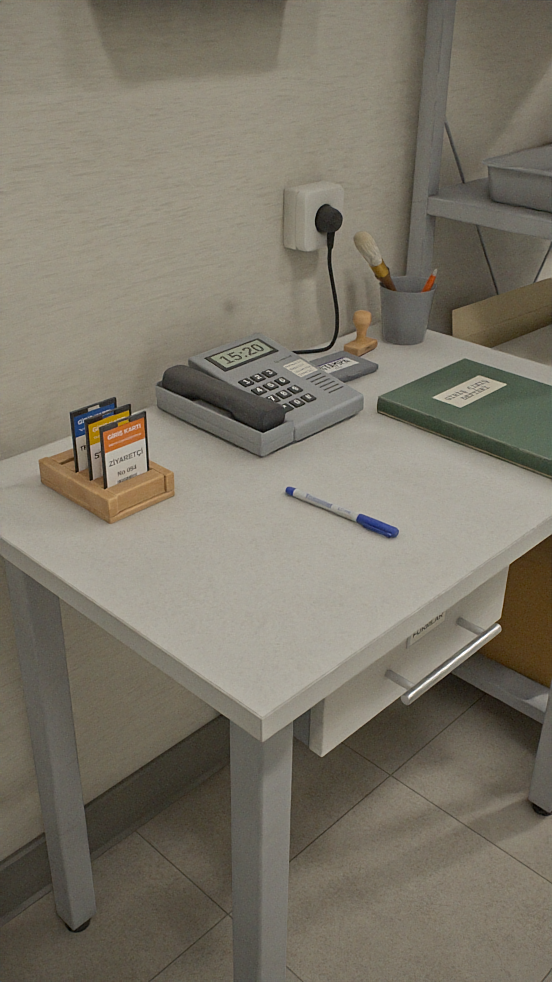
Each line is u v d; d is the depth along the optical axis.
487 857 1.549
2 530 0.989
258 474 1.105
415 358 1.437
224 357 1.268
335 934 1.422
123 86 1.098
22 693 1.321
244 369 1.253
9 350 1.112
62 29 1.019
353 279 1.530
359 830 1.593
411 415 1.219
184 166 1.203
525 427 1.172
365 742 1.773
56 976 1.357
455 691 1.901
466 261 1.752
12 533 0.984
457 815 1.624
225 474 1.104
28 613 1.118
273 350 1.300
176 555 0.952
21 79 1.006
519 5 1.595
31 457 1.134
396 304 1.447
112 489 1.007
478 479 1.102
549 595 1.686
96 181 1.117
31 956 1.383
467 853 1.555
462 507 1.045
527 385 1.289
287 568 0.935
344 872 1.519
